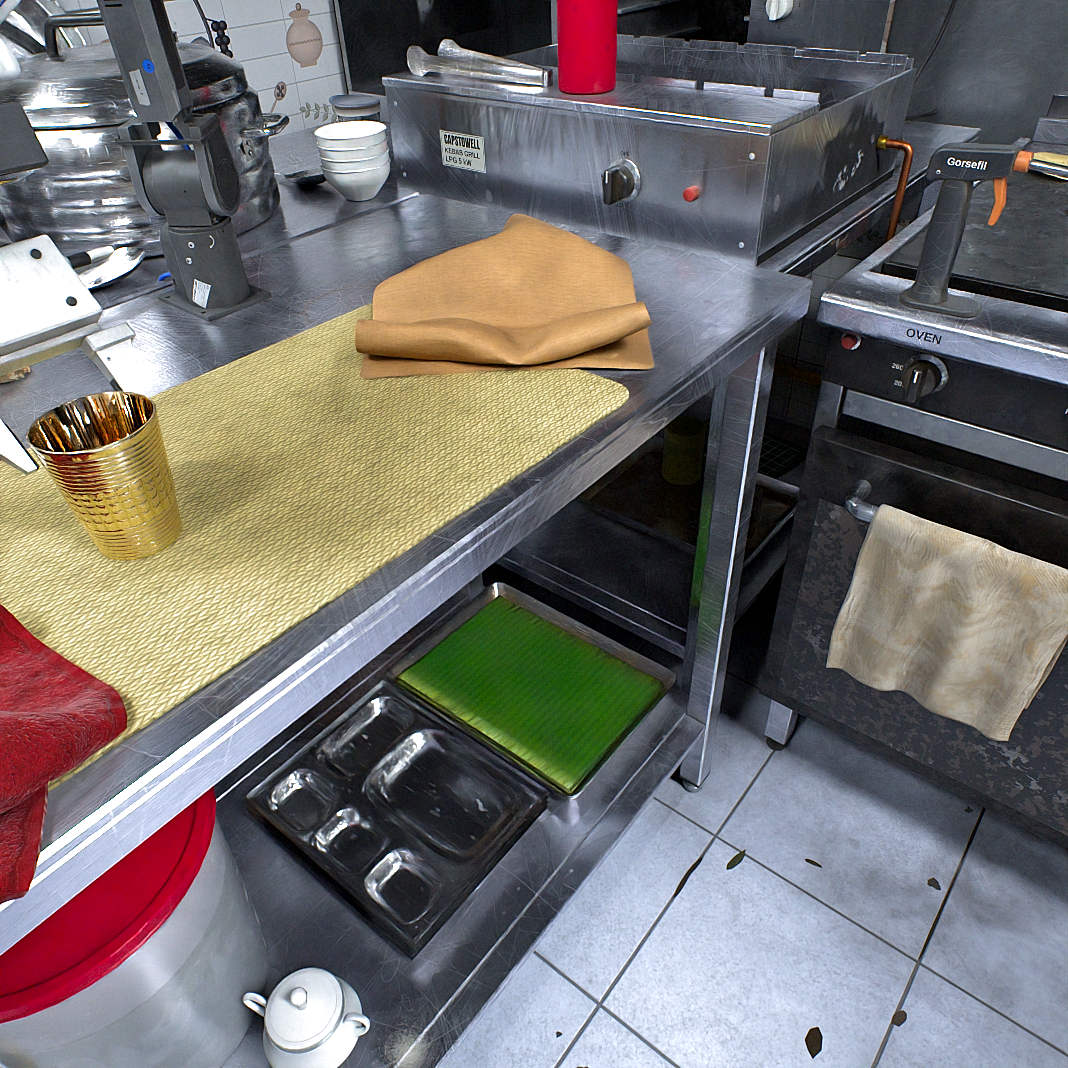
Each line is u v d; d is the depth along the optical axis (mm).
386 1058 949
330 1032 894
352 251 1007
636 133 1003
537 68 1115
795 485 1801
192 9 1443
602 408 681
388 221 1092
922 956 1210
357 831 1145
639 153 1014
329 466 628
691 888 1302
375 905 1040
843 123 1045
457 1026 973
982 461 984
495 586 1541
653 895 1295
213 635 489
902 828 1370
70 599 519
